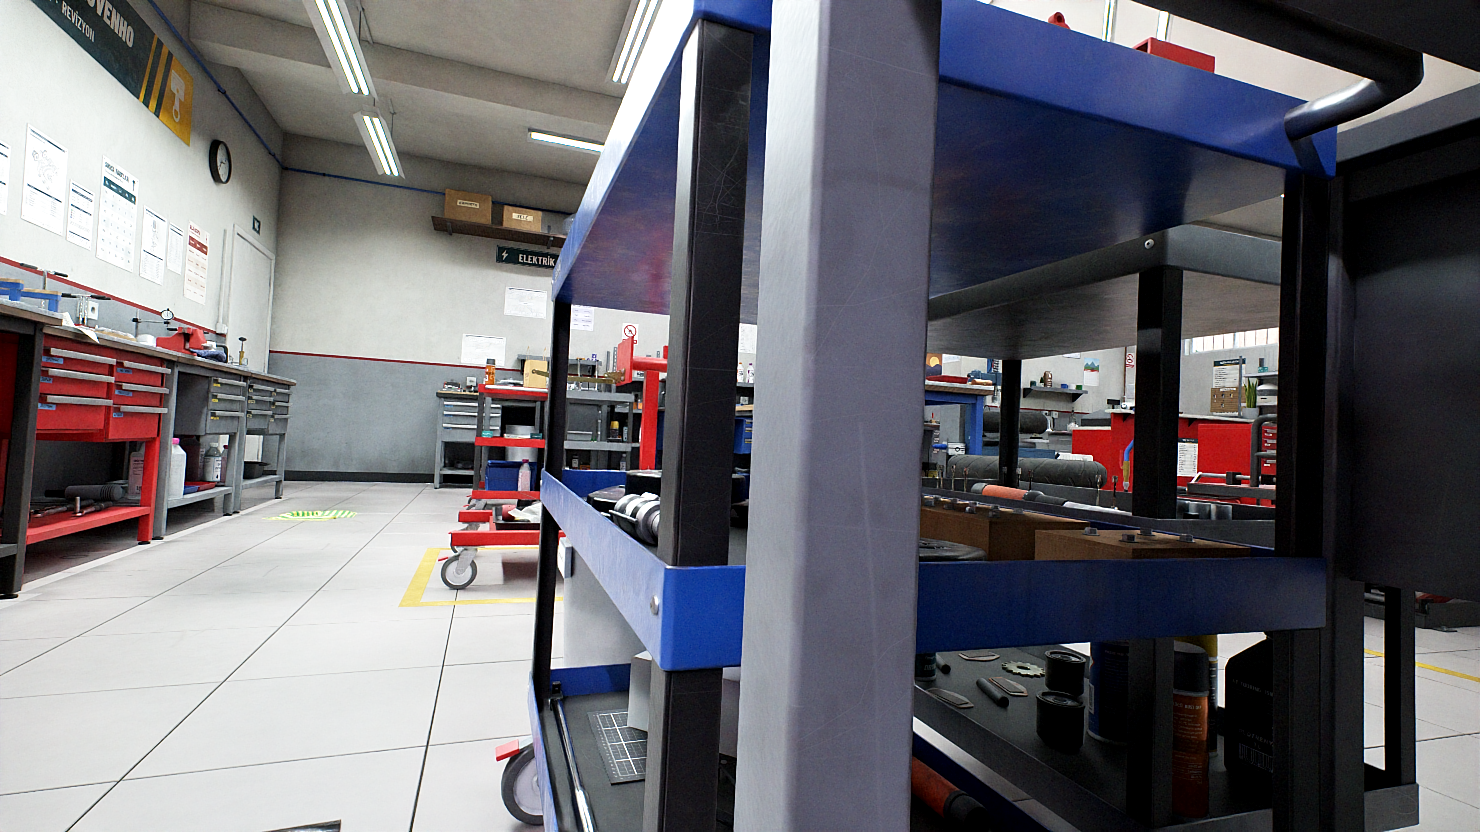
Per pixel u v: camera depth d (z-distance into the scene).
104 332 2.849
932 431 8.163
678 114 0.444
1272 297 0.862
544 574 1.102
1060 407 9.701
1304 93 0.567
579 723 1.012
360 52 4.102
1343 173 0.554
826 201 0.187
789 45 0.207
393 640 1.881
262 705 1.429
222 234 5.215
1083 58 0.423
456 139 6.451
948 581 0.384
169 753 1.217
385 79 4.915
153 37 4.088
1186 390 9.999
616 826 0.754
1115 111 0.431
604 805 0.795
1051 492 1.438
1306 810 0.485
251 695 1.478
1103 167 0.496
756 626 0.206
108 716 1.356
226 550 3.036
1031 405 9.526
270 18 4.686
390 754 1.239
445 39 4.804
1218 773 0.963
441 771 1.186
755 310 1.099
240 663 1.664
